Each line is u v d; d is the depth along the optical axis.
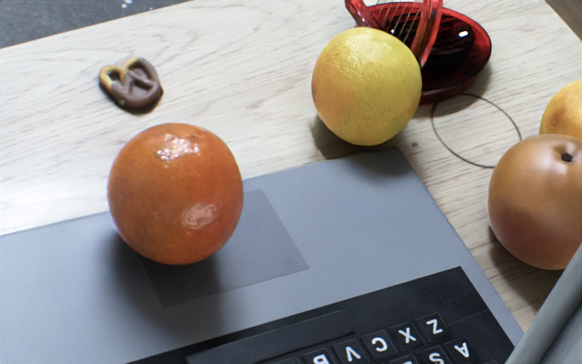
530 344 0.275
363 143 0.970
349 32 0.962
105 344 0.791
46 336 0.778
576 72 1.146
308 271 0.884
